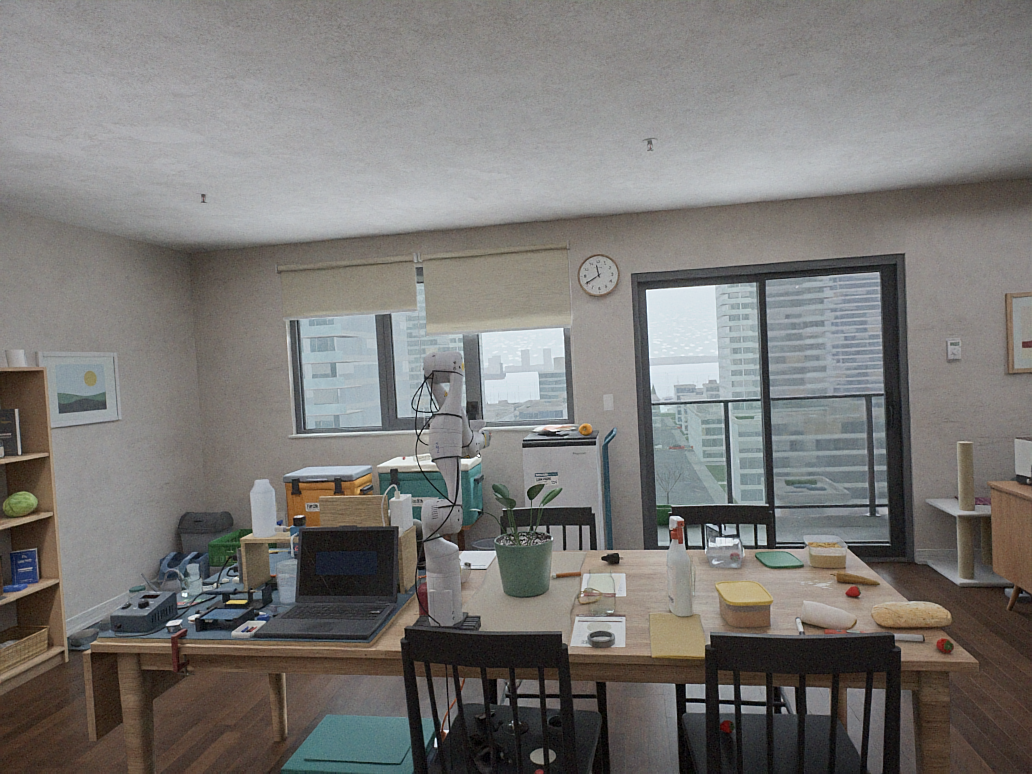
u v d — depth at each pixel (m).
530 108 2.644
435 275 4.895
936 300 4.359
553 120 2.788
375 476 5.049
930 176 4.068
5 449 3.436
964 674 2.925
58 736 2.808
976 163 3.824
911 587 4.000
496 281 4.820
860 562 2.225
